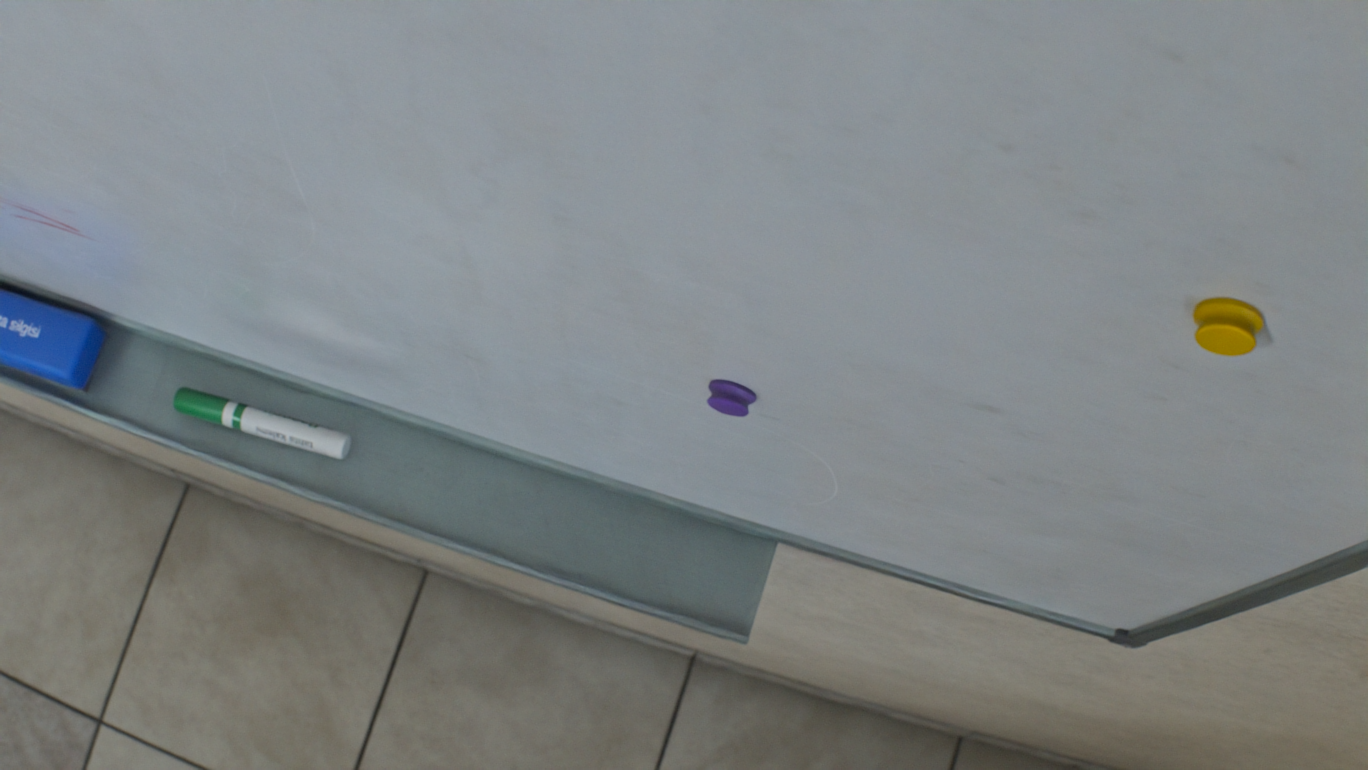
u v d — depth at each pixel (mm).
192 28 366
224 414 772
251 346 747
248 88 397
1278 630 671
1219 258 303
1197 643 760
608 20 298
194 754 1616
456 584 1701
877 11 260
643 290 458
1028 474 511
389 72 358
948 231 342
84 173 535
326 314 624
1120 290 338
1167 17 227
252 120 421
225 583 1698
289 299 620
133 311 768
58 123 483
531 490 774
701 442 623
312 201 479
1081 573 630
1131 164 279
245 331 716
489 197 422
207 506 1735
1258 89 235
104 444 1695
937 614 918
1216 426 401
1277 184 263
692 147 346
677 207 384
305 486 774
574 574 756
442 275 512
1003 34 252
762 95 308
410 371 676
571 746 1629
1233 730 1033
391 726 1635
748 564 758
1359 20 203
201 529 1724
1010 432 472
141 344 806
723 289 433
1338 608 594
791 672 1535
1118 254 320
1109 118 266
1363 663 682
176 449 774
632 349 524
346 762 1618
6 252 737
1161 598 628
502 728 1636
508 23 313
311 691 1650
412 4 317
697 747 1629
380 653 1669
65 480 1746
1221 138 256
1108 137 273
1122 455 455
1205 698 927
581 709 1645
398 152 410
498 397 667
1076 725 1267
